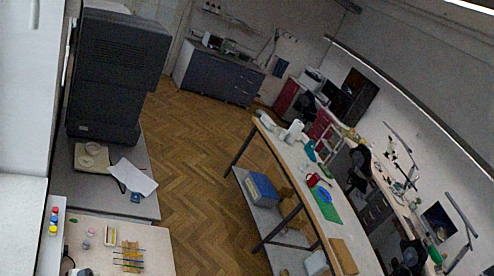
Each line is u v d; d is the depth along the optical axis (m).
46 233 1.217
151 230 1.402
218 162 3.212
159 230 1.406
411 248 1.428
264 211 2.458
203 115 3.970
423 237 1.521
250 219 2.654
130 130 1.740
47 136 1.154
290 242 2.235
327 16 2.736
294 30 3.281
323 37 3.096
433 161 1.452
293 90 3.980
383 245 2.399
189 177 2.957
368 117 2.602
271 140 2.132
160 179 2.882
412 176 1.843
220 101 4.473
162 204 2.660
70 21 2.393
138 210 1.504
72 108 1.677
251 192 2.539
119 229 1.391
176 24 3.995
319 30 3.033
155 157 3.111
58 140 1.827
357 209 2.996
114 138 1.812
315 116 3.698
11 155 1.262
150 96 4.118
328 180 1.904
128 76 1.444
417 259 1.350
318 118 3.397
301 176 1.846
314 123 3.514
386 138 2.279
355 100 2.584
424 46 1.185
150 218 1.481
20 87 0.983
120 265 1.267
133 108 1.607
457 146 1.051
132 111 1.625
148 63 1.357
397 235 2.079
